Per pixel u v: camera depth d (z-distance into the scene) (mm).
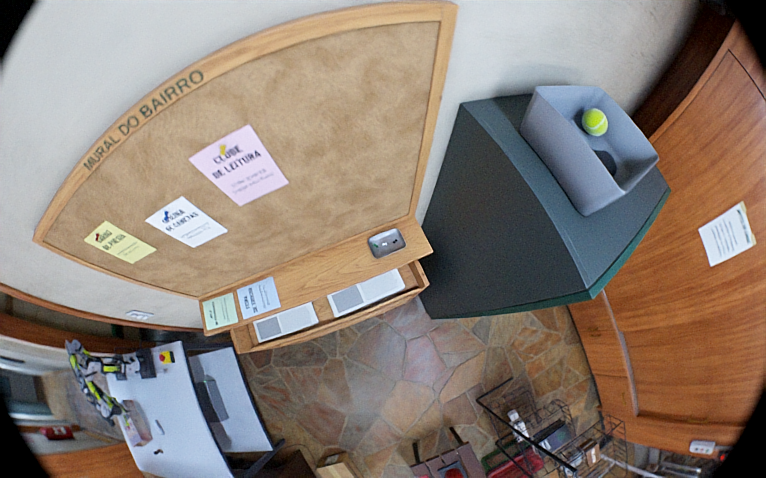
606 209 304
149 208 266
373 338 1572
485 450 1154
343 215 585
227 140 258
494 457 1050
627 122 292
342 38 205
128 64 105
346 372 1475
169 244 364
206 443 635
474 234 561
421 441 1238
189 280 526
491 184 420
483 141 388
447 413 1323
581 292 268
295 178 392
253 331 860
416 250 727
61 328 481
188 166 255
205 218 362
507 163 352
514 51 304
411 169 520
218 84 187
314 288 686
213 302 662
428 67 283
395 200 627
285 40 179
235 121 241
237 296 674
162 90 148
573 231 289
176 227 337
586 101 355
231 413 1112
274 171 352
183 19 110
